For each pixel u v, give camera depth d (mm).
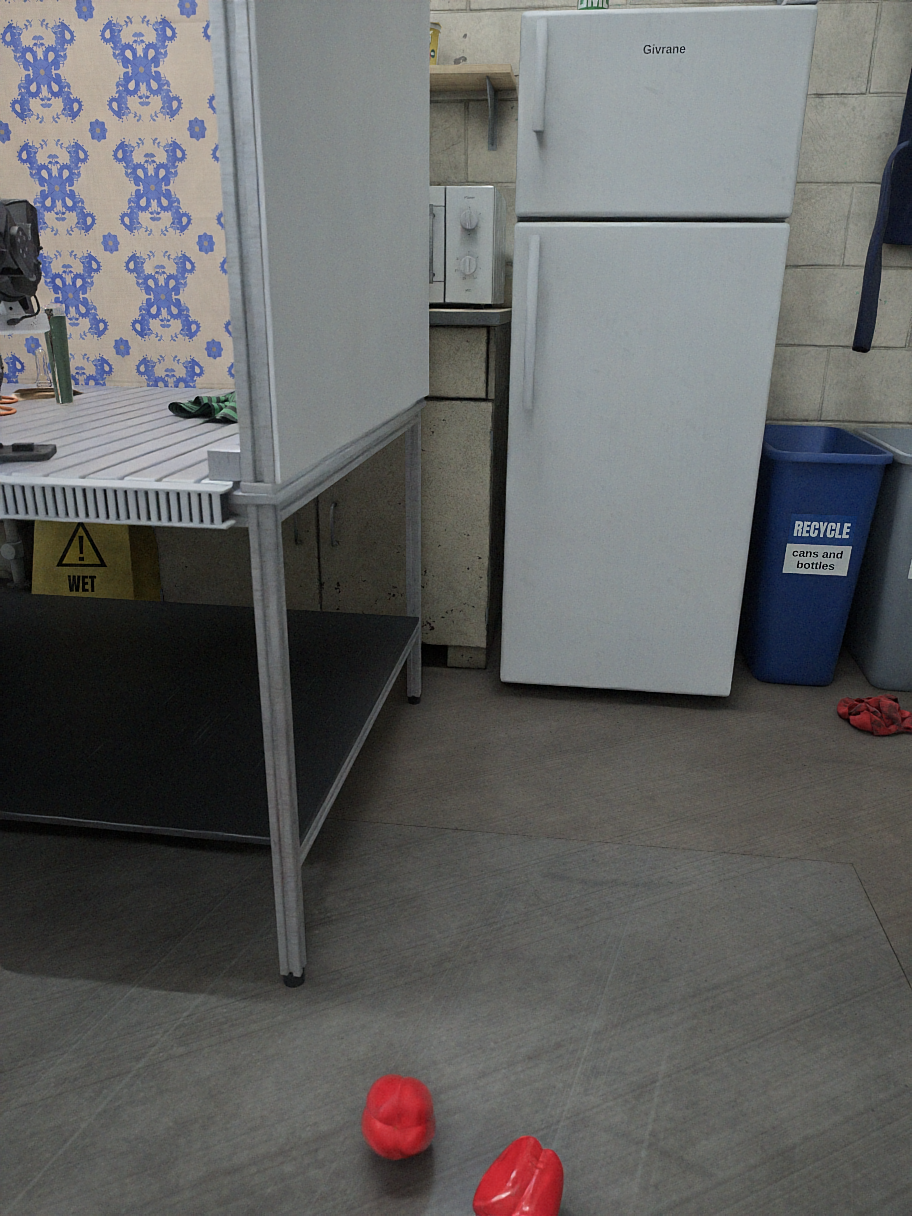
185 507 981
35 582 2328
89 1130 1031
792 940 1354
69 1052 1137
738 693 2203
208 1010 1208
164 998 1227
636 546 1988
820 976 1283
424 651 2438
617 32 1658
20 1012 1199
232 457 987
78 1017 1193
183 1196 957
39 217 1893
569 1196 963
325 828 1624
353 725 1522
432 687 2215
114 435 1309
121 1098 1073
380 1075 1110
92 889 1449
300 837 1206
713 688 2079
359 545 2224
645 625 2048
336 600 2283
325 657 1805
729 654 2045
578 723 2037
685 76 1668
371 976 1272
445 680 2256
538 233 1795
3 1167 986
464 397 2065
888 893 1465
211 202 1833
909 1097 1088
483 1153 1011
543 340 1864
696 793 1755
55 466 1072
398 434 1687
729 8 1624
